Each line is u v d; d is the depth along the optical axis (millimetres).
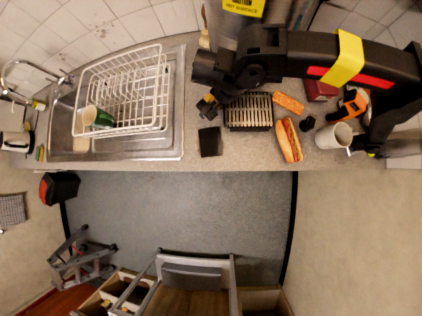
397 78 70
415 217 200
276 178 1273
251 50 136
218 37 251
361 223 454
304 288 793
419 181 202
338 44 95
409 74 58
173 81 466
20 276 738
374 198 400
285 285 1106
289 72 147
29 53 309
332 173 708
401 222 253
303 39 111
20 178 1030
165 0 299
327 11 258
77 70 542
